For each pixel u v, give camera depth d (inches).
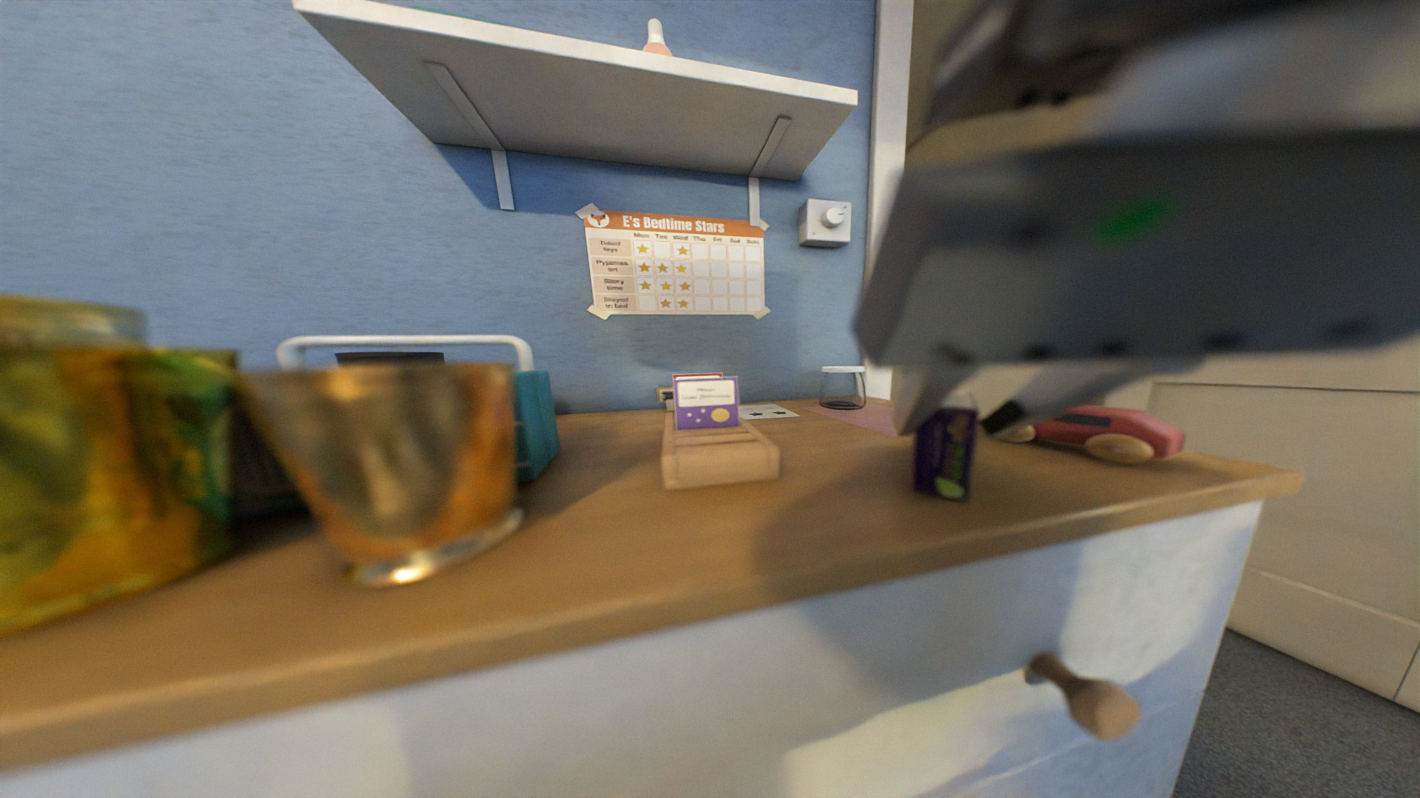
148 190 13.18
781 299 20.31
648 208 17.60
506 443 5.32
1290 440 22.56
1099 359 3.56
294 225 14.40
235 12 12.85
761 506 6.23
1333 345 3.06
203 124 13.20
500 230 16.22
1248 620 24.67
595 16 15.55
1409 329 2.82
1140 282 2.69
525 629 3.60
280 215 14.23
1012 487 6.75
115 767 3.13
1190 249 2.41
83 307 5.17
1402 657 19.71
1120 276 2.66
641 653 4.28
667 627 4.02
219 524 4.94
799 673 5.00
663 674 4.42
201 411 4.61
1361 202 2.04
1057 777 7.51
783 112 13.73
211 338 14.43
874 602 5.10
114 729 2.87
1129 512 5.87
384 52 10.60
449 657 3.46
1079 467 7.76
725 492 6.92
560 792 4.37
